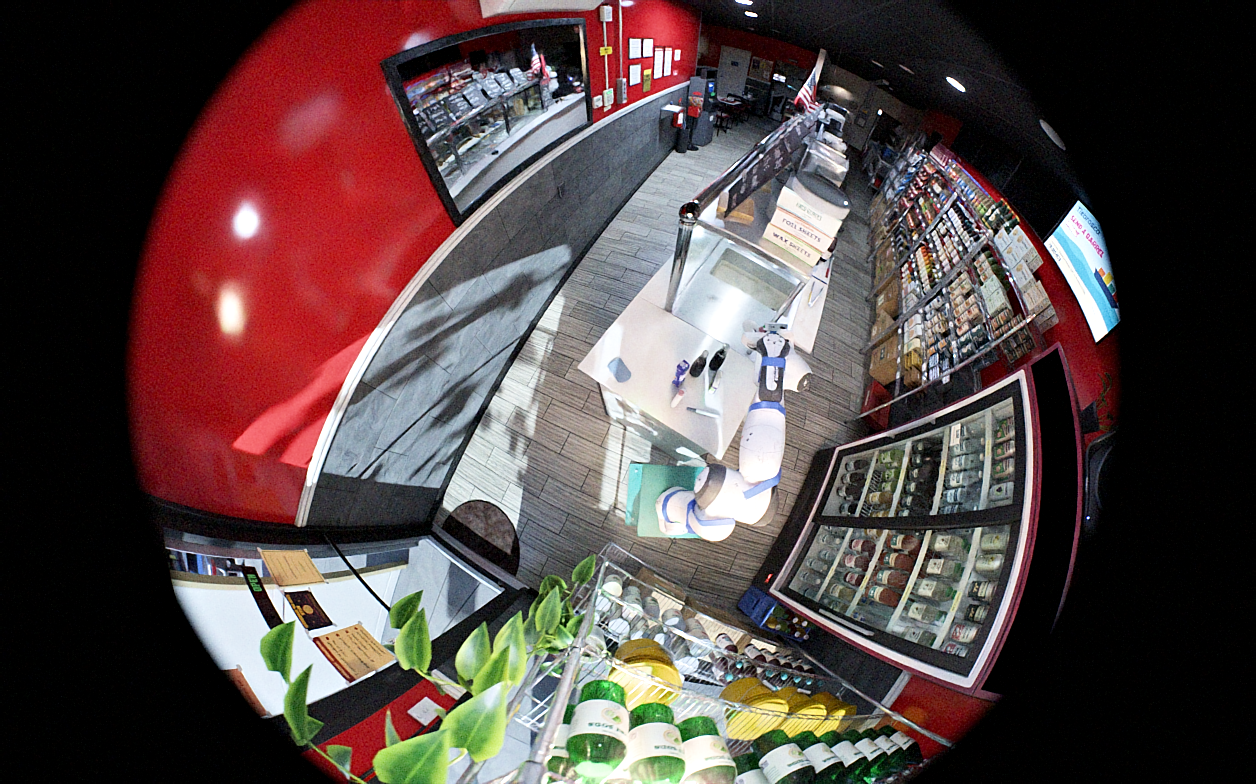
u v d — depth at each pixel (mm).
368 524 1095
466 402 1857
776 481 537
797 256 762
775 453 536
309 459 698
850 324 2428
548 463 1963
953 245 1032
